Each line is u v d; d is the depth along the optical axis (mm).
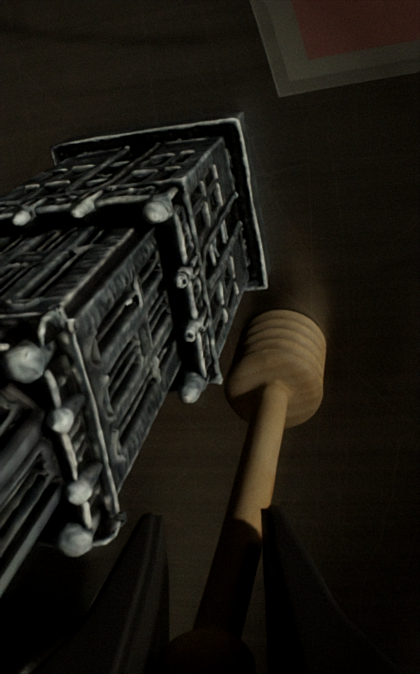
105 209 109
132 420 92
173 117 157
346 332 164
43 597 245
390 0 126
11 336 71
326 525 190
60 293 79
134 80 156
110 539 77
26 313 73
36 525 68
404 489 176
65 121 166
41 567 238
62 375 72
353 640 70
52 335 70
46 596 244
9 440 67
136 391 91
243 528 107
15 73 165
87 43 156
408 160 141
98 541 77
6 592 251
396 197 146
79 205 102
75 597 239
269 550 92
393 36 130
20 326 72
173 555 215
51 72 162
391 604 194
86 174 128
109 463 82
